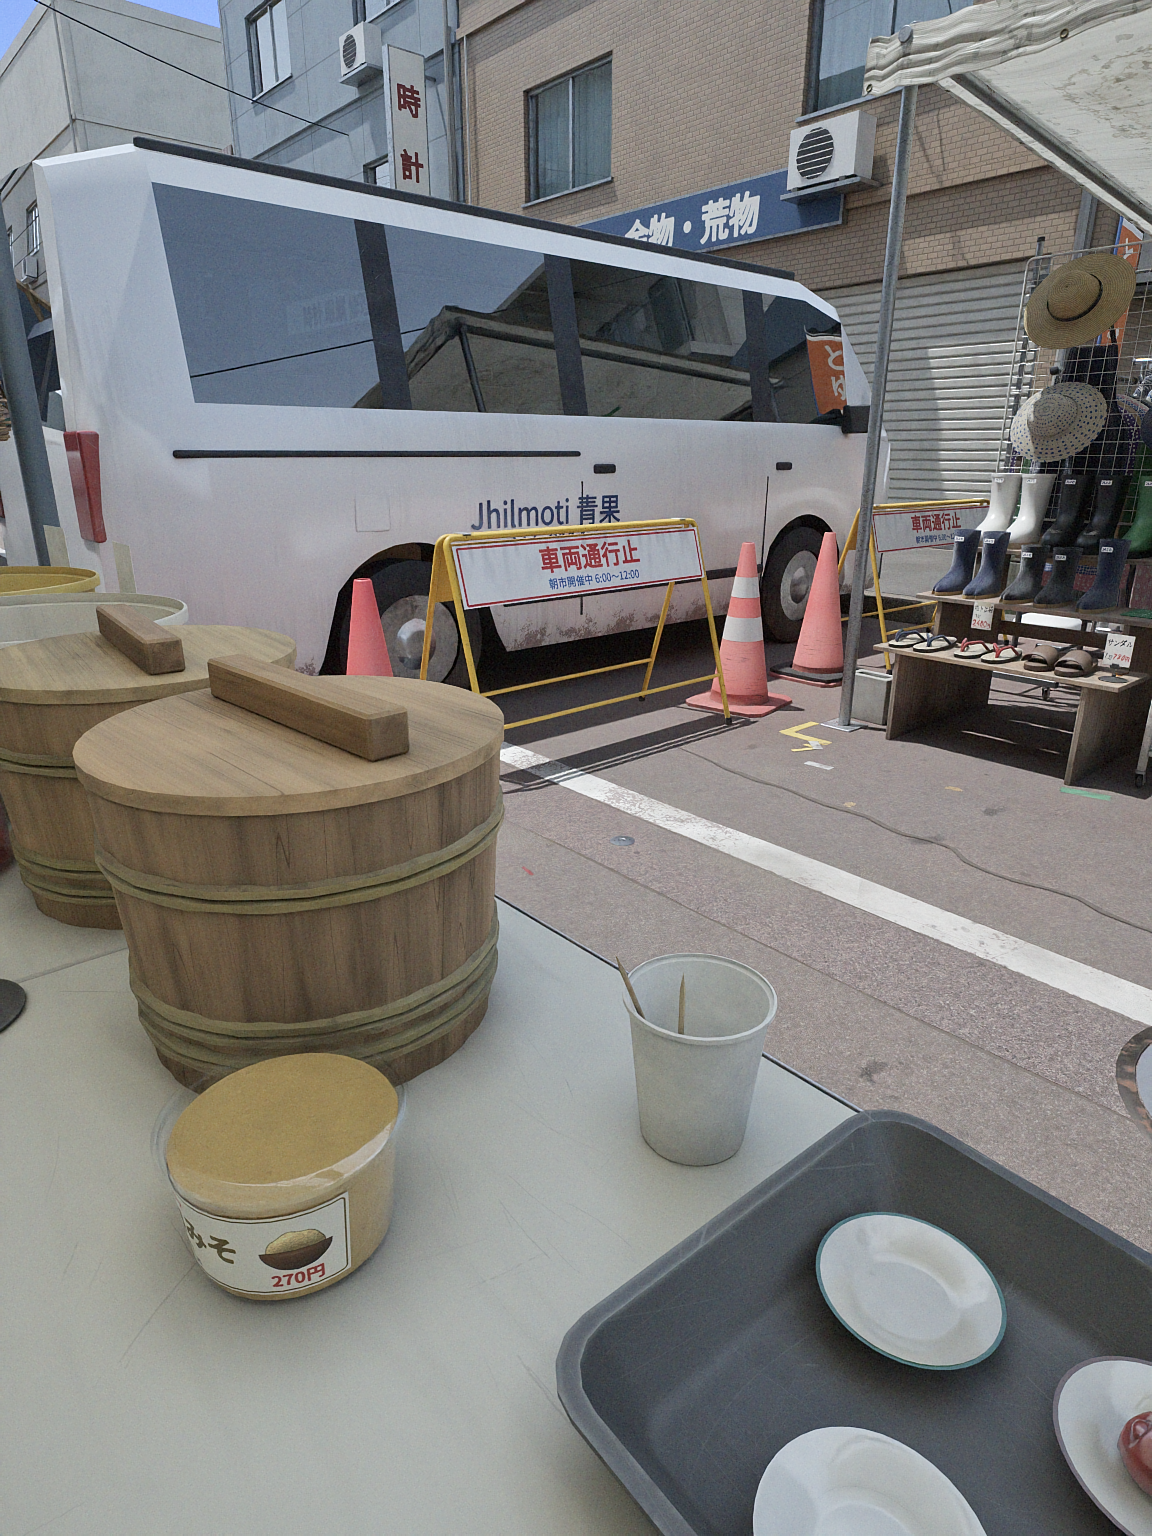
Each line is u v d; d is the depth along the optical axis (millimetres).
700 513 4445
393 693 561
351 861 423
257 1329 350
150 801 403
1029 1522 285
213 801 397
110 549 2812
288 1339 346
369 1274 373
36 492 1627
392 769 427
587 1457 306
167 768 428
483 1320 354
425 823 442
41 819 615
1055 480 3748
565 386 3812
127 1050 512
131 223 2723
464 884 479
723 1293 344
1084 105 3216
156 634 615
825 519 5190
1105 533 3358
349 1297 363
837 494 5157
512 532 3009
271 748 457
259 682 500
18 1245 387
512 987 573
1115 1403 312
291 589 3169
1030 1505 289
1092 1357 336
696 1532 255
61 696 572
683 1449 305
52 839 619
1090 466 3637
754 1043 408
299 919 425
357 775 419
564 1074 493
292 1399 324
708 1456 303
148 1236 391
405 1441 310
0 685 580
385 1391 327
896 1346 329
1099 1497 279
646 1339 322
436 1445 309
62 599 1021
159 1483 298
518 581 3015
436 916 465
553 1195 413
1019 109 3333
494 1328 350
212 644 702
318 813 408
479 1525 286
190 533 2910
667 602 3803
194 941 431
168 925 435
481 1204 408
